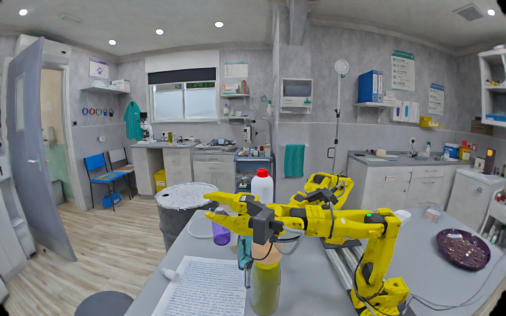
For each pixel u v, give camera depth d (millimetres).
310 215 270
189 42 2423
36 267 945
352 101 1816
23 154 1027
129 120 2880
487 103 1032
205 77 2691
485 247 320
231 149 2763
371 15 1433
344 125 1869
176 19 1745
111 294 624
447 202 1535
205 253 543
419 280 350
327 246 531
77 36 1601
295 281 432
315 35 1706
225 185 2607
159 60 2652
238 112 2681
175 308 342
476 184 1104
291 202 458
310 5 1412
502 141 960
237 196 305
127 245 1618
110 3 1204
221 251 555
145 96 2841
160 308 335
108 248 1521
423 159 1543
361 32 1654
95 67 2263
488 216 964
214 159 2502
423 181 1511
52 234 1169
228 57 2644
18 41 857
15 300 427
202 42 2456
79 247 1430
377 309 252
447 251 407
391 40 1636
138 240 1722
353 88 1788
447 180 1487
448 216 616
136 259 1446
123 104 2892
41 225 1171
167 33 2065
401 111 1725
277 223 211
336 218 276
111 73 2634
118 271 1262
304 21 1336
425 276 355
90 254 1378
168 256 516
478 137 1362
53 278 937
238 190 1917
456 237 456
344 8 1413
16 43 861
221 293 397
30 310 484
